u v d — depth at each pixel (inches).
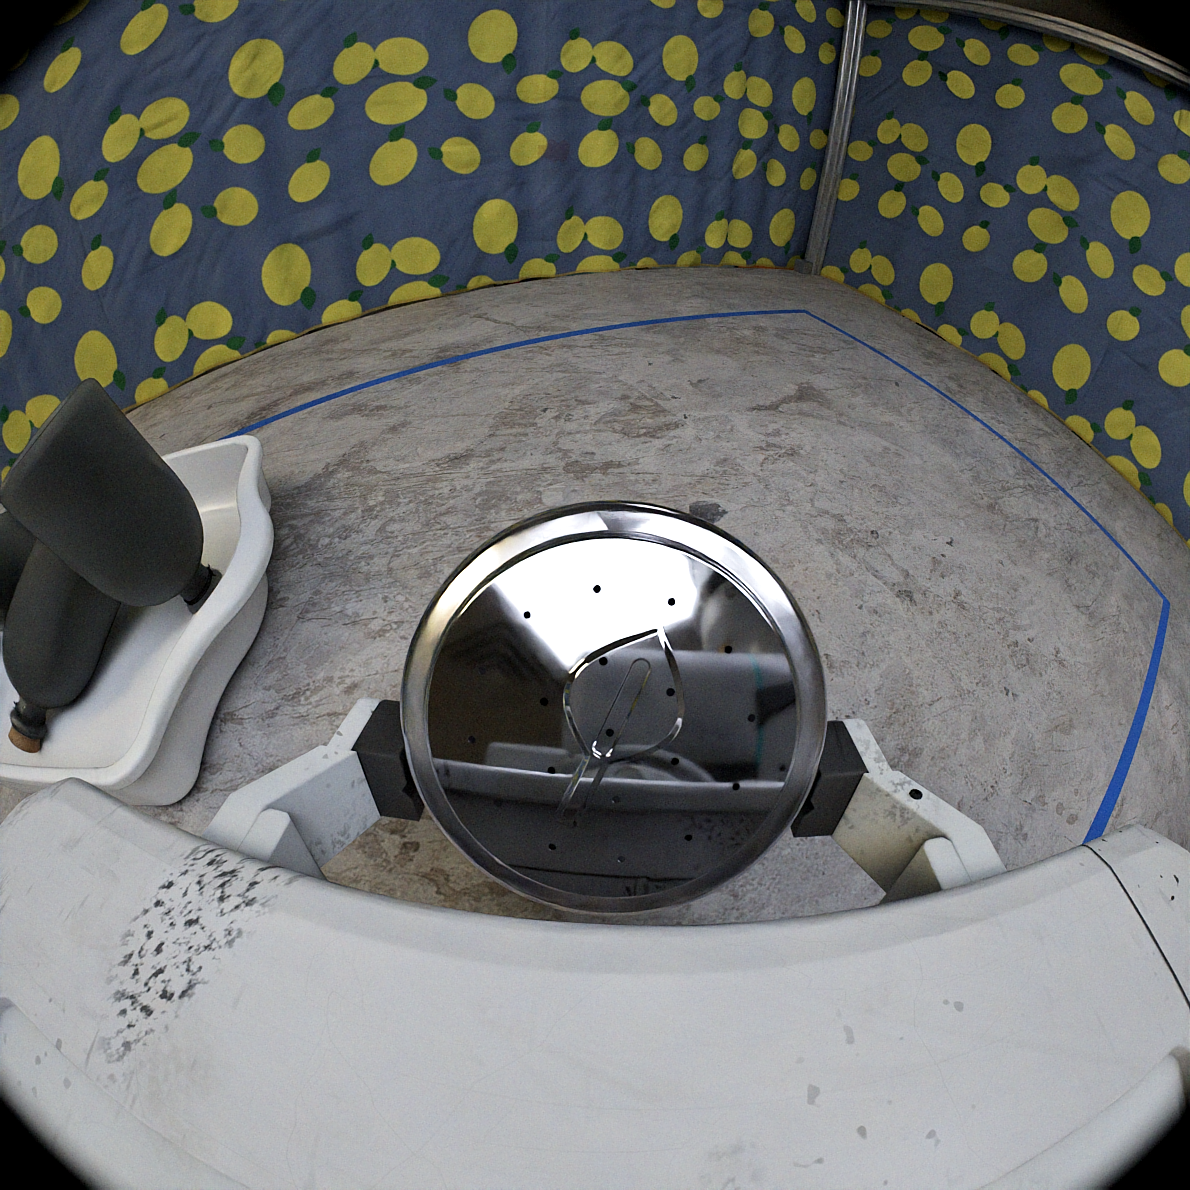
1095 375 17.54
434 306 22.25
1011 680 9.25
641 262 27.79
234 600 7.24
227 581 7.37
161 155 9.75
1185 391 12.04
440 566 10.79
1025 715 8.62
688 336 20.00
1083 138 9.53
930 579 11.24
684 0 13.61
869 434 15.70
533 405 15.34
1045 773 7.64
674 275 27.27
